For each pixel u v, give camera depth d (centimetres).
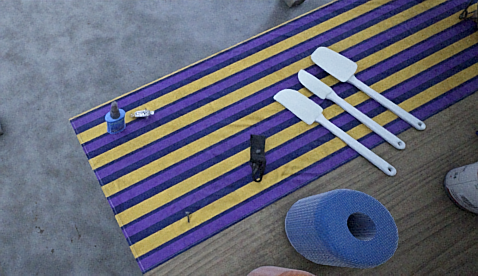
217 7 181.7
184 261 50.4
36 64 169.7
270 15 178.7
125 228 52.4
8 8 184.9
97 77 165.8
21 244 135.2
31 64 169.8
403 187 54.0
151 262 50.4
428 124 58.3
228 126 58.9
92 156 57.3
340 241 40.6
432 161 55.6
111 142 58.2
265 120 59.2
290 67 63.4
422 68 62.7
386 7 68.6
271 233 51.7
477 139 57.0
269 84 62.1
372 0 69.4
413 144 56.9
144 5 183.5
